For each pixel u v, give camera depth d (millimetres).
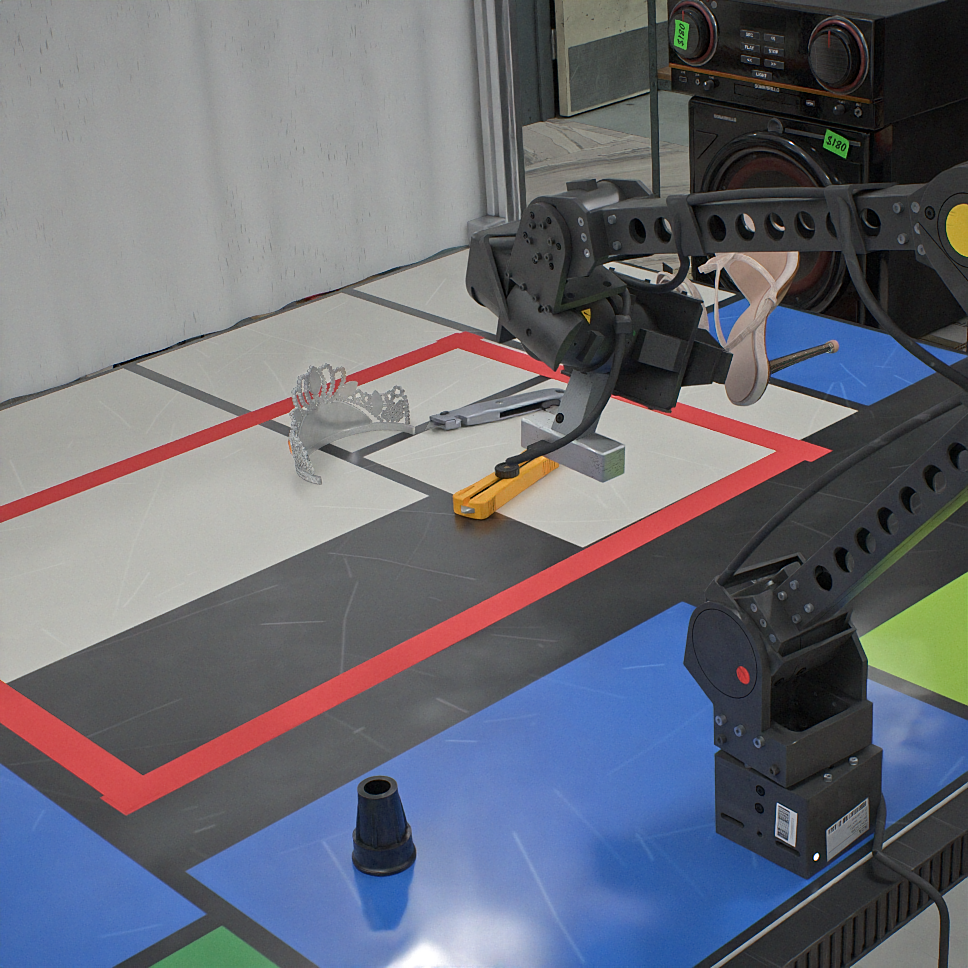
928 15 2845
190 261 2357
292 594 1755
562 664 1611
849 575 1226
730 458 1963
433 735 1524
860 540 1253
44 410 2202
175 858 1396
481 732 1523
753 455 1966
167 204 2312
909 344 1084
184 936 1313
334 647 1661
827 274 3008
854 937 1309
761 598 1287
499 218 2638
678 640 1635
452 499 1917
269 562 1817
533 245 1363
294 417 1996
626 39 6652
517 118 2596
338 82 2433
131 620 1729
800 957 1262
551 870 1354
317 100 2419
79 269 2250
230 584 1781
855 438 1988
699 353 1451
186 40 2259
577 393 1460
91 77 2194
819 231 1155
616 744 1495
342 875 1364
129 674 1642
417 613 1707
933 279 3094
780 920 1292
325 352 2313
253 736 1539
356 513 1902
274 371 2267
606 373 1464
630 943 1276
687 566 1756
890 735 1482
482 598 1725
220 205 2359
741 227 1256
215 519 1910
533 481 1934
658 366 1440
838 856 1345
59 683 1635
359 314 2428
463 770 1476
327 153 2452
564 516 1866
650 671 1591
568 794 1438
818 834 1318
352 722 1549
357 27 2434
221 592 1768
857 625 1639
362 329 2378
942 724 1491
